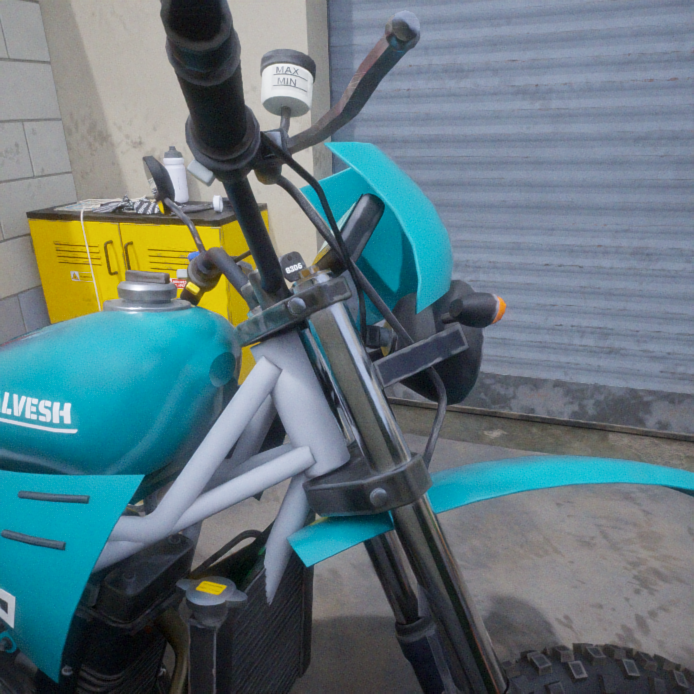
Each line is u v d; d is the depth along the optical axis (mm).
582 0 1982
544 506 2018
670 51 1957
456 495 655
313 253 2324
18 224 2301
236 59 285
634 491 2085
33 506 557
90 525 537
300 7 2026
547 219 2249
